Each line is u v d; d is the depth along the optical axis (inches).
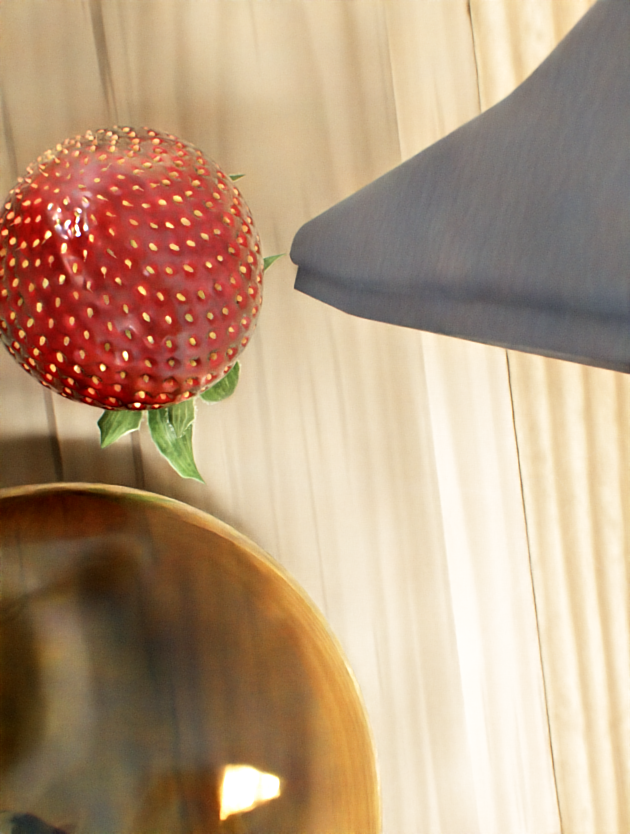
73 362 8.19
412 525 11.35
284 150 10.66
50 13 9.62
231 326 8.37
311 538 10.80
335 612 10.93
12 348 8.43
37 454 9.57
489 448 11.79
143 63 10.01
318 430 10.84
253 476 10.52
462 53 11.62
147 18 10.03
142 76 10.00
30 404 9.54
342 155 10.96
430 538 11.45
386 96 11.19
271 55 10.60
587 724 11.75
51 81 9.63
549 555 11.80
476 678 11.72
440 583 11.51
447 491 11.54
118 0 9.90
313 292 2.47
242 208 8.52
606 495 11.23
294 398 10.72
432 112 11.45
